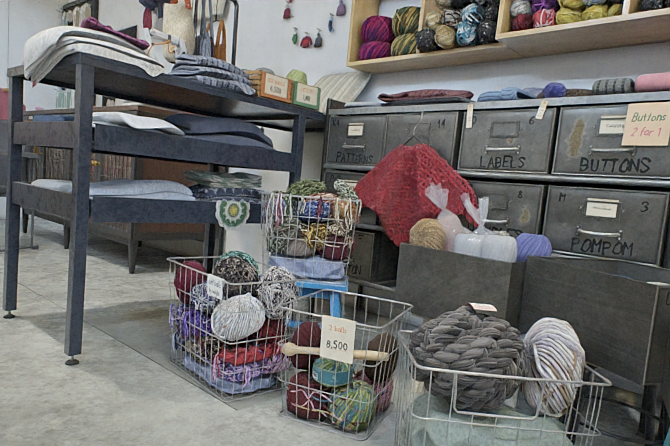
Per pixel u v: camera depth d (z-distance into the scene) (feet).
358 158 7.506
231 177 7.447
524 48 6.735
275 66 10.701
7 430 4.150
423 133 6.703
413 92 7.391
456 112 6.376
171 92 7.016
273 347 5.325
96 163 11.013
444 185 6.248
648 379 3.646
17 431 4.147
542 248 5.243
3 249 11.382
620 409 5.723
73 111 11.942
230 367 5.014
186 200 6.262
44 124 5.988
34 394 4.806
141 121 5.709
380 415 4.972
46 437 4.091
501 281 4.694
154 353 6.093
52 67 5.595
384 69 8.514
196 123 6.674
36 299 7.976
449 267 5.082
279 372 5.830
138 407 4.708
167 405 4.792
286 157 7.363
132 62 5.600
